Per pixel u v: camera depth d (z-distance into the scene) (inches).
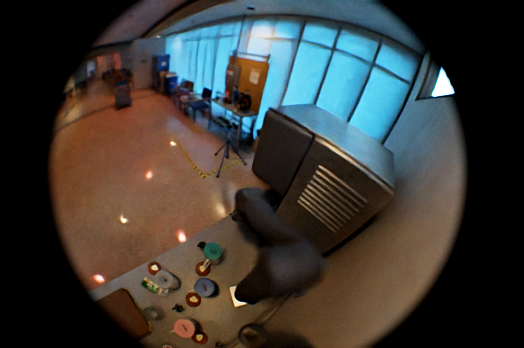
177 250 31.71
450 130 7.74
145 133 122.34
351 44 52.90
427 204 8.56
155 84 233.50
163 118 148.93
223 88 137.38
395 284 6.31
